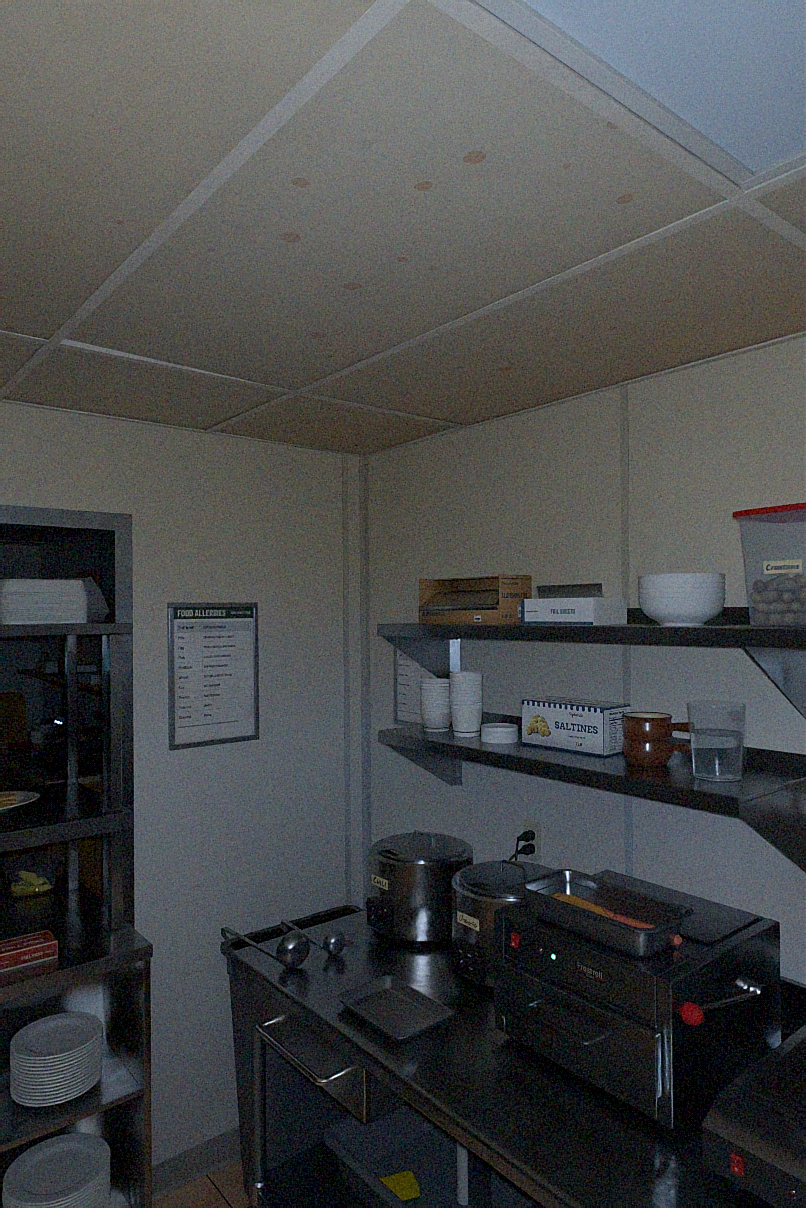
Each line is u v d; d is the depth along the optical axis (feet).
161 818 7.802
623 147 3.215
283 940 6.327
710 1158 3.947
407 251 4.113
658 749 5.619
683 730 5.542
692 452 6.081
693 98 2.933
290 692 8.777
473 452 7.997
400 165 3.316
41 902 7.725
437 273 4.389
